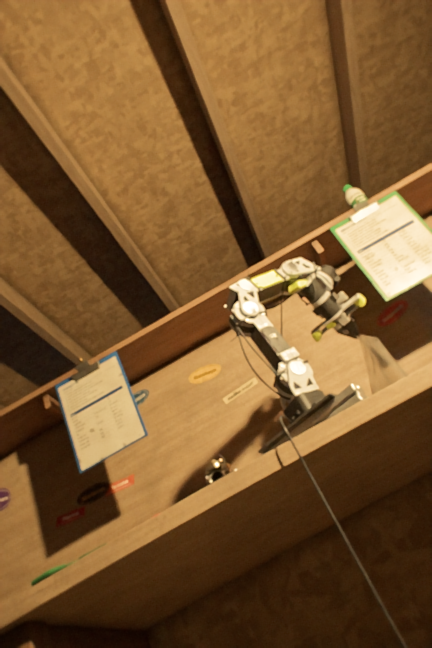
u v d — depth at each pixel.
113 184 2.527
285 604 1.529
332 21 2.316
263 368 1.872
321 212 3.252
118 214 2.666
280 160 2.823
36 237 2.579
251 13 2.201
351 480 1.314
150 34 2.104
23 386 3.359
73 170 2.231
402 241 1.674
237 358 1.920
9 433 1.943
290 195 3.041
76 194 2.490
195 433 1.838
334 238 1.849
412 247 1.654
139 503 1.786
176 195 2.720
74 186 2.455
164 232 2.871
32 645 1.091
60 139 2.242
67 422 1.739
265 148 2.725
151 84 2.248
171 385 1.950
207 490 1.083
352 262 1.958
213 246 3.099
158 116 2.365
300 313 1.927
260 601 1.551
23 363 3.202
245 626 1.535
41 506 1.888
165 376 1.975
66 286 2.882
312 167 2.950
